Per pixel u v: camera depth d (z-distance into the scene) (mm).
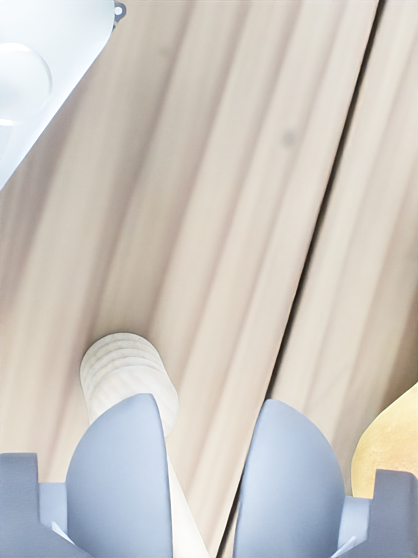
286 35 211
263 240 224
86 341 222
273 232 224
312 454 124
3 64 130
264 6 209
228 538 247
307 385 238
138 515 115
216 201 219
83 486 122
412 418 224
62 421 227
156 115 211
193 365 230
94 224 215
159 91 209
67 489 127
